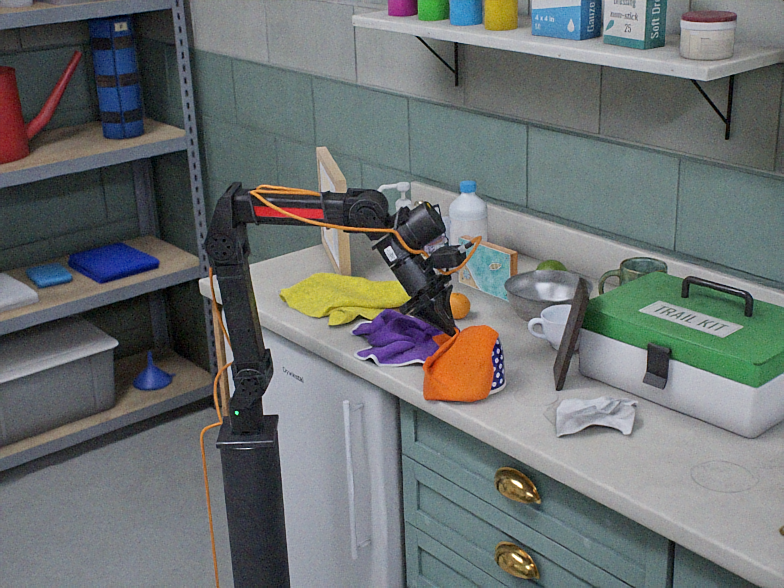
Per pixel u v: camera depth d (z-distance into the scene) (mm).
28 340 3629
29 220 3680
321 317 2241
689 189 2154
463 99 2581
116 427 3626
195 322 3967
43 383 3477
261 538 2105
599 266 2359
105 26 3344
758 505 1571
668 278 2015
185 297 3969
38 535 3190
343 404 2093
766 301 2062
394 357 2052
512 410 1852
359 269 2483
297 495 2421
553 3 2079
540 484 1819
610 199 2315
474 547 1994
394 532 2209
